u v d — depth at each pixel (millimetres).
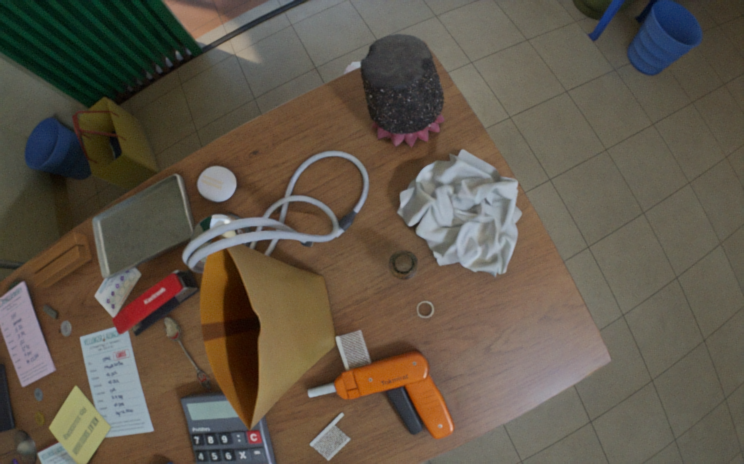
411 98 372
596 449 1107
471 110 481
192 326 463
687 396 1096
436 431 390
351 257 460
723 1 1384
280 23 1562
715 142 1261
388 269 453
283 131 502
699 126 1282
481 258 437
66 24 1080
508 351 420
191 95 1536
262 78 1511
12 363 482
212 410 417
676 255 1202
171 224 490
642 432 1095
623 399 1130
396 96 369
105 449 441
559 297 425
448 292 440
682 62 1343
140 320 435
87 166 1472
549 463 1118
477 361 422
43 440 452
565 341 414
